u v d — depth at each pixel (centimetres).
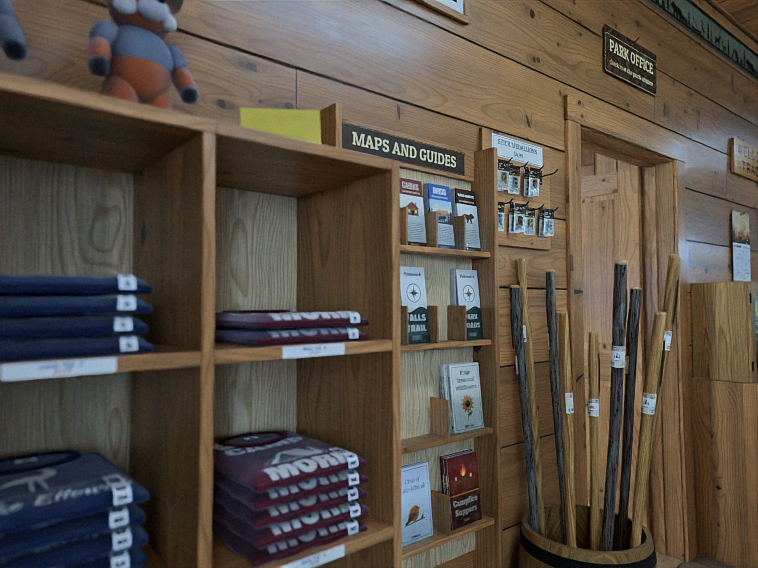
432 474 167.1
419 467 160.1
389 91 162.8
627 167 329.5
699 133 308.8
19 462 92.8
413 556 161.1
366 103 157.0
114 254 112.1
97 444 109.1
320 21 147.8
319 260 131.1
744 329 275.5
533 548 169.7
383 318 112.2
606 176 308.4
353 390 119.5
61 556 74.3
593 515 188.4
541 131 212.1
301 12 144.0
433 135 174.1
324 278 129.3
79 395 107.3
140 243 110.1
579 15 231.8
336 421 124.2
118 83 91.4
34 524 72.4
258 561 91.9
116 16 93.1
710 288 287.4
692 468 284.4
